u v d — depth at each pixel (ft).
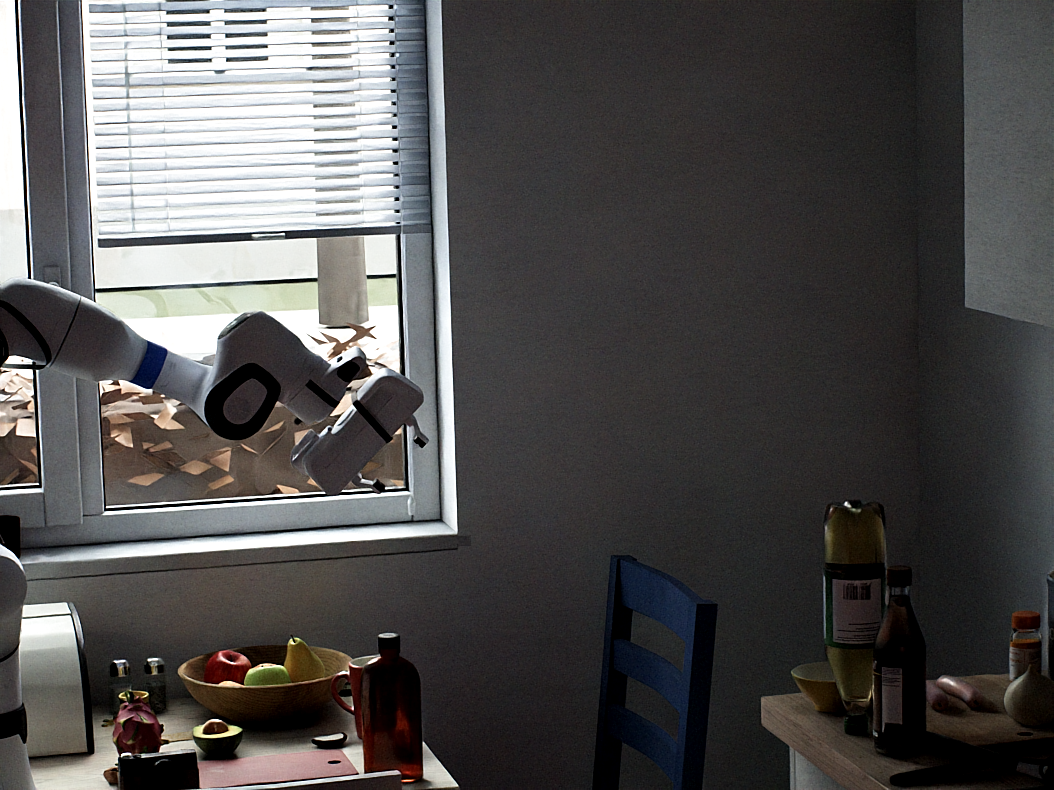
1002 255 11.290
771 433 14.971
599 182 14.544
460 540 14.605
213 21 14.178
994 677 11.776
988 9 11.275
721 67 14.632
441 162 14.432
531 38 14.351
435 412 14.886
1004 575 14.131
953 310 14.602
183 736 13.451
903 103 14.919
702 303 14.775
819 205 14.872
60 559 14.120
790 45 14.714
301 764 12.820
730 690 15.105
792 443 15.009
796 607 15.140
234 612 14.346
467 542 14.616
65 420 14.315
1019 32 10.985
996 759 9.990
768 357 14.910
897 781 10.367
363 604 14.516
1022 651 11.746
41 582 14.070
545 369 14.602
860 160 14.898
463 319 14.454
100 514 14.509
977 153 11.482
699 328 14.789
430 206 14.735
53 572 14.079
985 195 11.426
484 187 14.391
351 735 13.425
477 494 14.596
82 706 13.189
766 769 15.221
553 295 14.560
